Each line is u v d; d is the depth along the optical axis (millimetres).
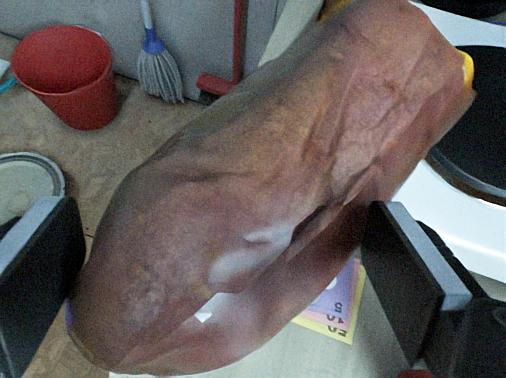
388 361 350
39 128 1415
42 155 1242
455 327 70
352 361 347
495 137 371
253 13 1068
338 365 345
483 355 60
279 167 91
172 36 1257
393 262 91
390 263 92
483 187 350
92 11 1288
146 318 80
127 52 1411
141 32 1292
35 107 1453
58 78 1422
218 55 1258
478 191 352
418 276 79
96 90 1245
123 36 1342
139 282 82
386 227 95
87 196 1317
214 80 1288
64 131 1419
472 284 81
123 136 1433
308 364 343
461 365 58
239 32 1055
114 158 1389
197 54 1289
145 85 1382
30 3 1367
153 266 82
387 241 94
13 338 73
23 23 1481
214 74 1348
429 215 343
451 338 70
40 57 1328
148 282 81
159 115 1489
